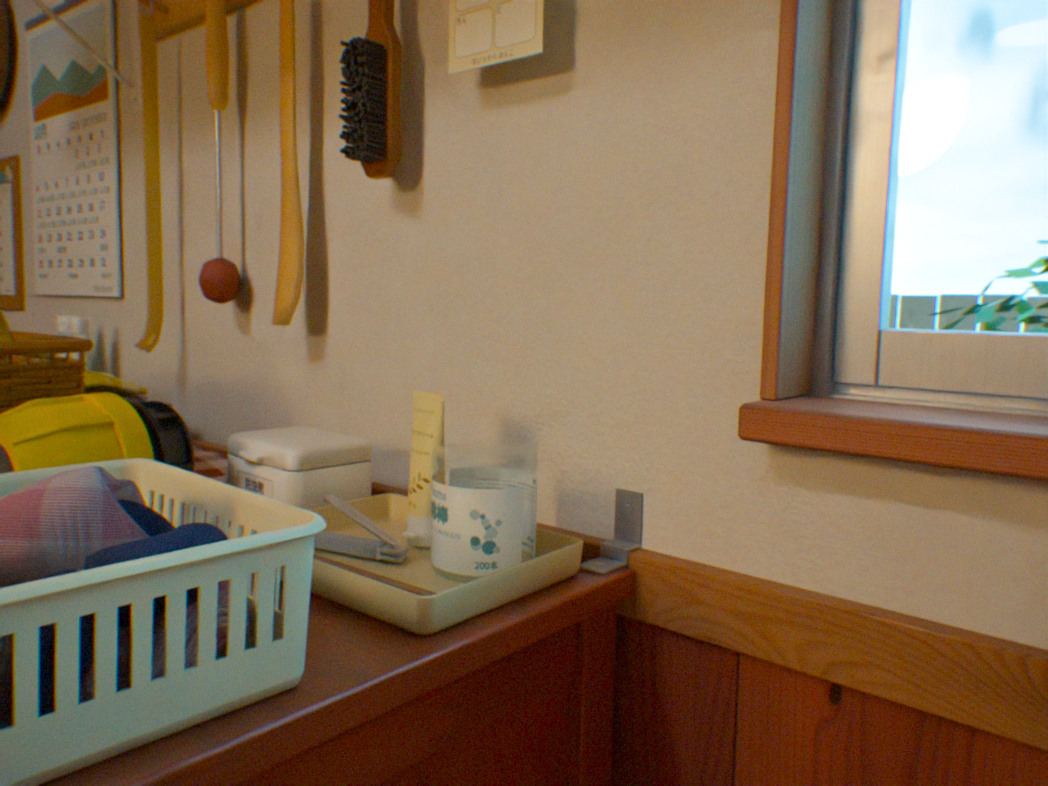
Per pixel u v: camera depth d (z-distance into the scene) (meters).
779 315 0.536
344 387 0.848
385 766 0.450
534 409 0.683
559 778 0.589
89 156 1.189
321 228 0.859
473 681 0.501
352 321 0.834
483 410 0.721
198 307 1.032
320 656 0.442
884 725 0.505
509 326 0.696
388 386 0.802
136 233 1.129
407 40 0.759
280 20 0.822
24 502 0.400
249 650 0.378
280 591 0.538
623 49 0.609
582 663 0.583
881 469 0.505
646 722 0.617
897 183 0.566
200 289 1.026
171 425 0.677
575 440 0.656
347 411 0.847
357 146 0.721
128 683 0.360
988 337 0.519
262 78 0.914
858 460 0.513
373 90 0.713
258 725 0.370
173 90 1.042
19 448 0.571
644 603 0.601
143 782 0.328
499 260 0.699
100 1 1.138
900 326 3.729
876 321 0.562
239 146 0.951
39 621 0.309
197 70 1.002
